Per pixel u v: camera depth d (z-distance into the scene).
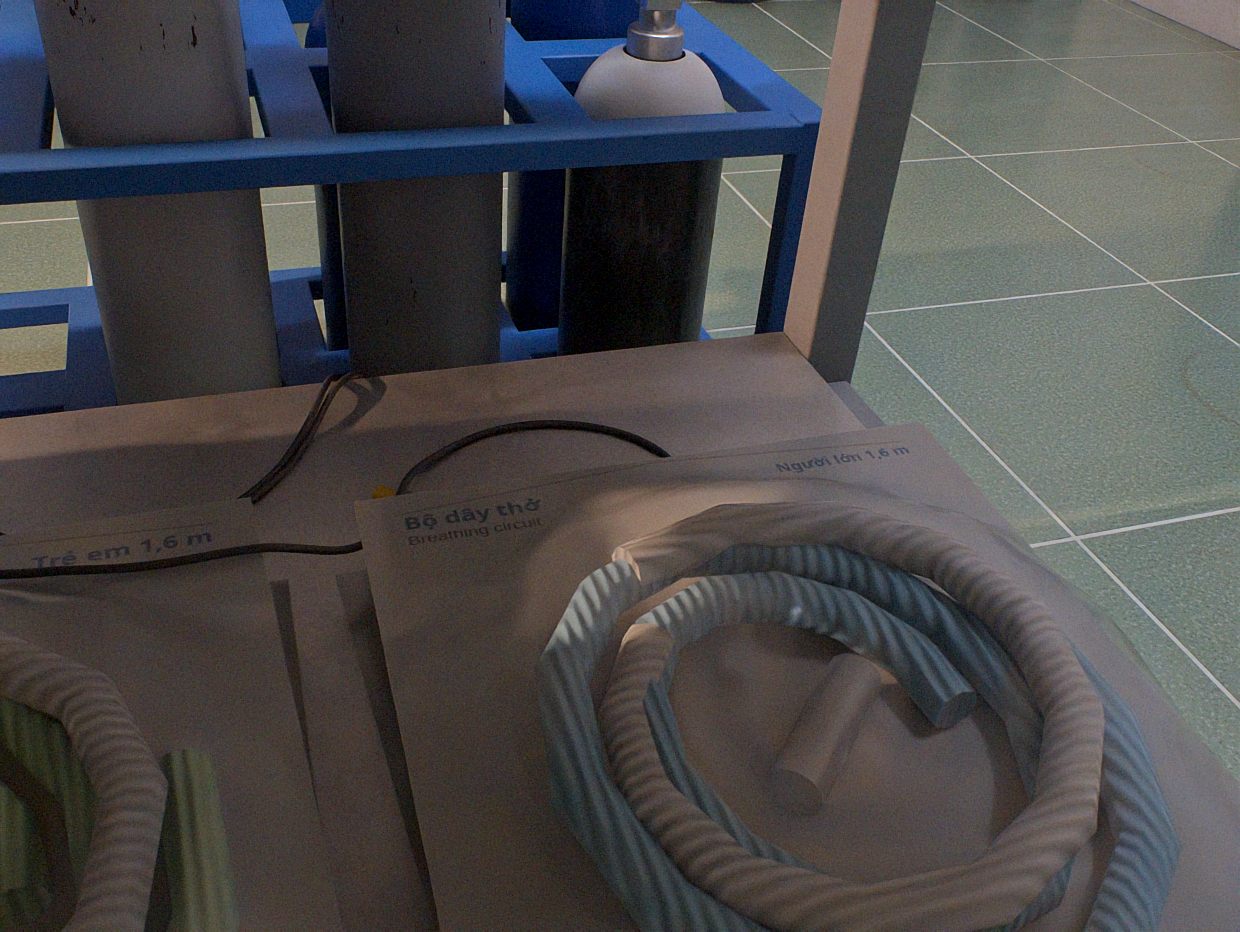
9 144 0.663
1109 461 1.124
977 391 1.211
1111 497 1.078
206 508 0.558
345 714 0.526
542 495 0.592
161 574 0.521
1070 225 1.564
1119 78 2.090
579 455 0.695
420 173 0.708
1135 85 2.064
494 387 0.747
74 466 0.656
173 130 0.684
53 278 1.275
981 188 1.644
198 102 0.684
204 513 0.555
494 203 0.794
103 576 0.518
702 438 0.717
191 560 0.523
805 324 0.798
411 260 0.781
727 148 0.762
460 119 0.735
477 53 0.719
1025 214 1.581
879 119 0.710
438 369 0.834
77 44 0.652
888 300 1.358
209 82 0.684
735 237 1.466
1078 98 1.986
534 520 0.576
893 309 1.342
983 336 1.304
